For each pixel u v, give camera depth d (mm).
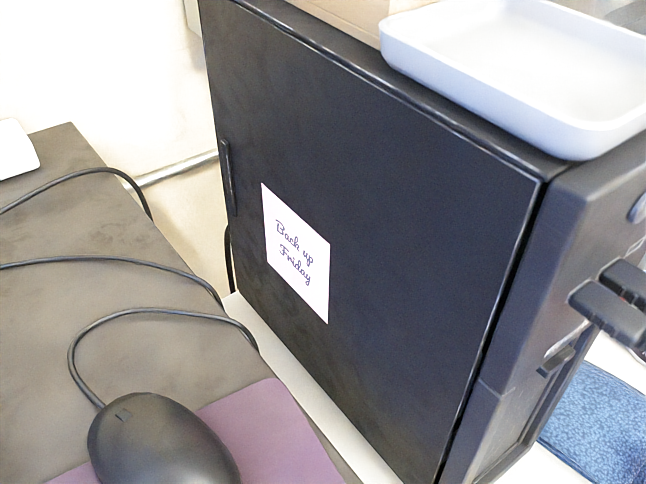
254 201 402
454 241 239
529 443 397
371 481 403
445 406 303
